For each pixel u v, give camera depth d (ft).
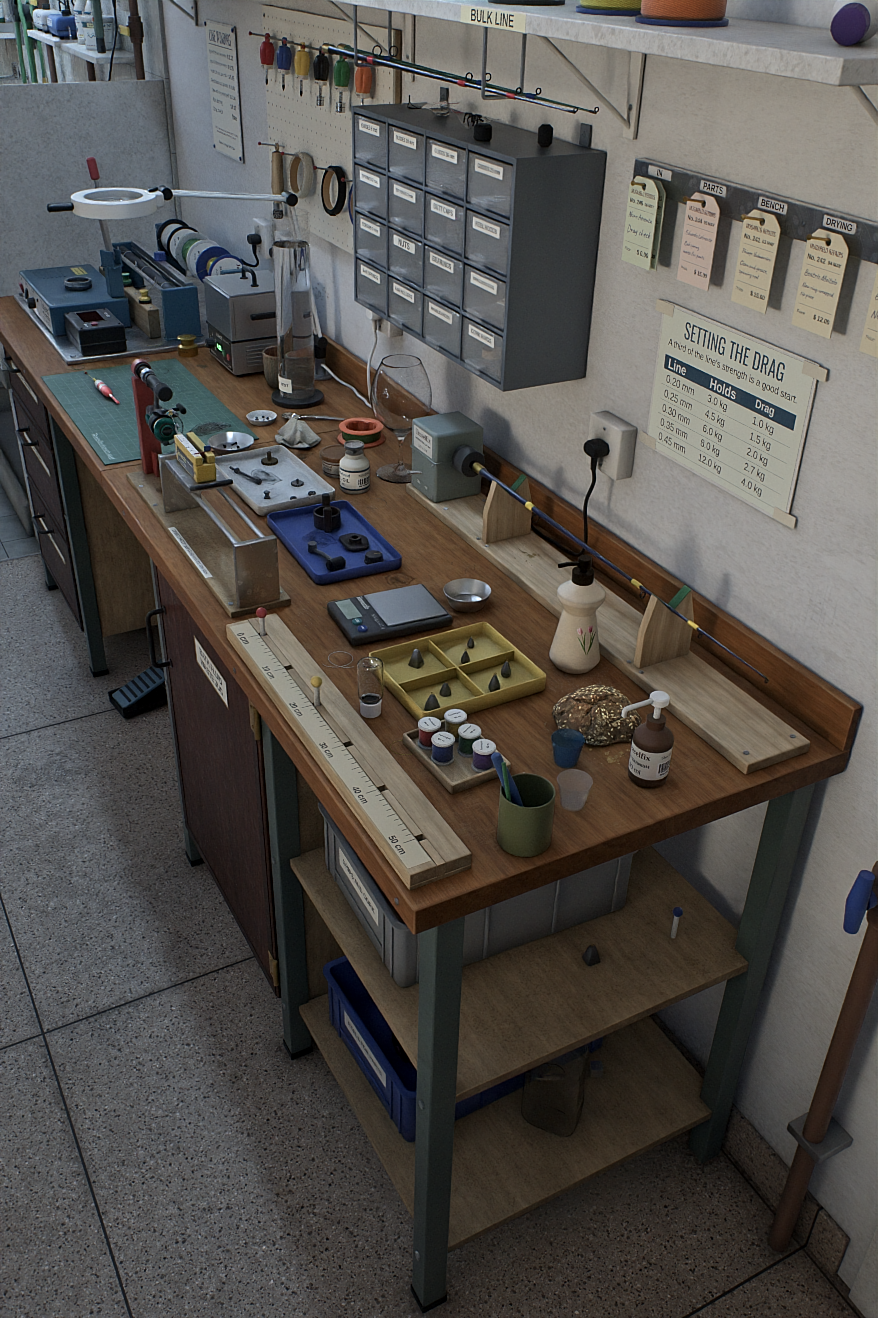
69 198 11.051
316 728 4.934
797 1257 6.158
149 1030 7.297
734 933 5.889
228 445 7.634
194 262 9.921
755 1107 6.391
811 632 5.099
